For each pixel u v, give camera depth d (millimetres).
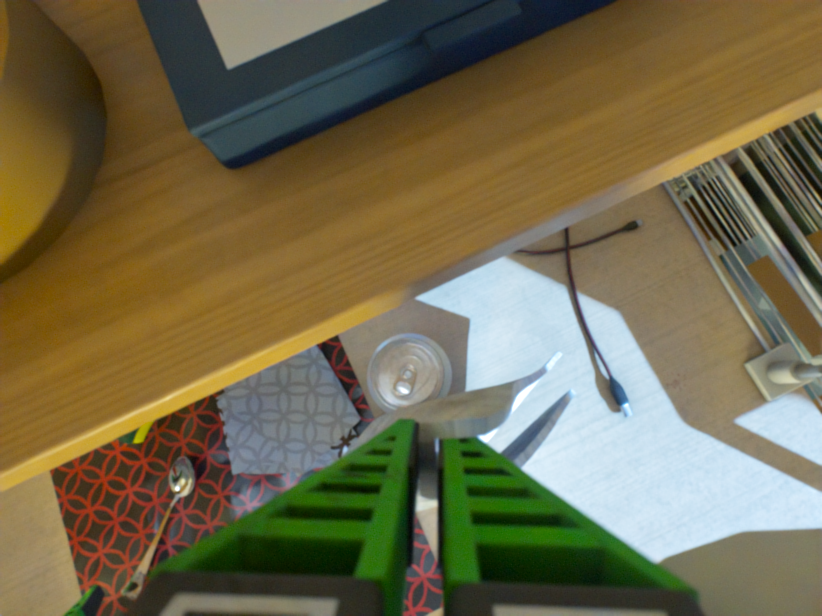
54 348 139
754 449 477
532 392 499
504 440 490
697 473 475
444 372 343
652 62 149
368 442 91
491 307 521
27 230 136
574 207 141
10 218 130
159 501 492
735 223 1236
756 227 529
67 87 138
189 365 136
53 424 134
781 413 483
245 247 142
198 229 144
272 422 490
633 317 511
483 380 504
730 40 149
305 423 484
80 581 478
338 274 139
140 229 145
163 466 500
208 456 497
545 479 480
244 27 129
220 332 137
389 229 141
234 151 138
